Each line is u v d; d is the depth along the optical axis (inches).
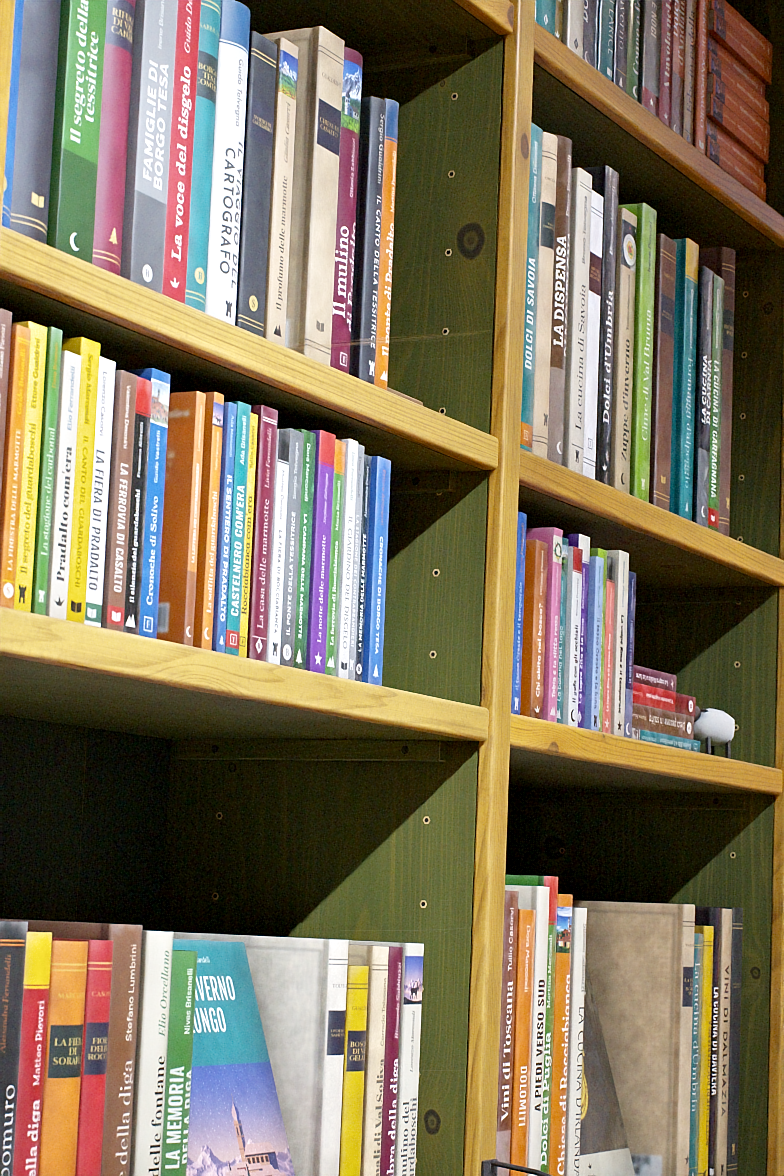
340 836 77.65
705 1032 93.24
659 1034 91.51
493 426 77.08
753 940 98.70
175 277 62.09
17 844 73.63
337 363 69.55
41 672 59.00
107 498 59.42
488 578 76.45
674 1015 91.39
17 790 73.70
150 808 79.86
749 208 97.30
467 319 78.03
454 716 73.69
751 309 102.35
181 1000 61.92
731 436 102.01
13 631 54.86
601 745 83.21
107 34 59.99
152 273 61.11
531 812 103.88
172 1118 61.48
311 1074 68.81
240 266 65.26
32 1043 56.38
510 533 77.04
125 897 78.49
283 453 66.47
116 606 59.38
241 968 69.16
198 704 66.45
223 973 68.26
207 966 67.66
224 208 64.41
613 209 86.60
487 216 78.19
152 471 61.23
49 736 75.17
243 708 67.17
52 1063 57.15
